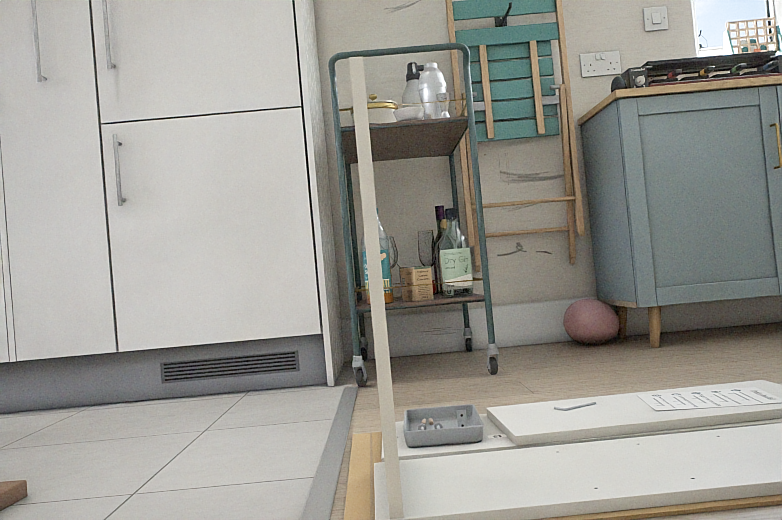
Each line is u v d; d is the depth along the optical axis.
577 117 2.658
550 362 2.133
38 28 2.060
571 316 2.444
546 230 2.588
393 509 0.837
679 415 1.153
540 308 2.619
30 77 2.056
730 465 0.923
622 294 2.338
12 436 1.708
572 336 2.460
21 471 1.339
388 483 0.838
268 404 1.836
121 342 2.036
